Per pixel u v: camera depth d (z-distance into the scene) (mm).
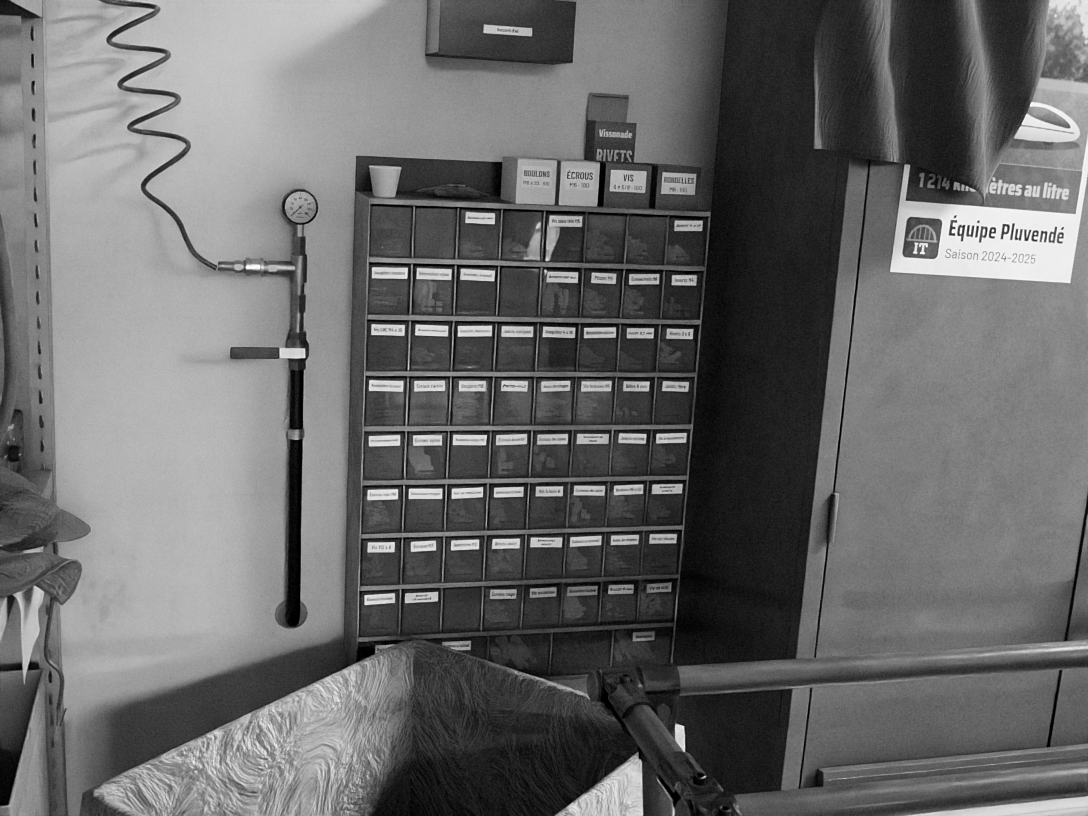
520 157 2009
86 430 2038
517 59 1973
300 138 2020
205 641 2166
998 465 1869
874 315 1762
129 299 2009
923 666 1247
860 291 1748
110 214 1973
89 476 2055
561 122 2119
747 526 2017
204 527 2122
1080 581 1953
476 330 1988
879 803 985
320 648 2221
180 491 2098
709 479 2165
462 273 1962
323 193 2048
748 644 2013
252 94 1986
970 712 1959
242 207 2021
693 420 2233
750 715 2006
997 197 1768
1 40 1879
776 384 1916
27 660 1539
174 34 1938
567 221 1985
